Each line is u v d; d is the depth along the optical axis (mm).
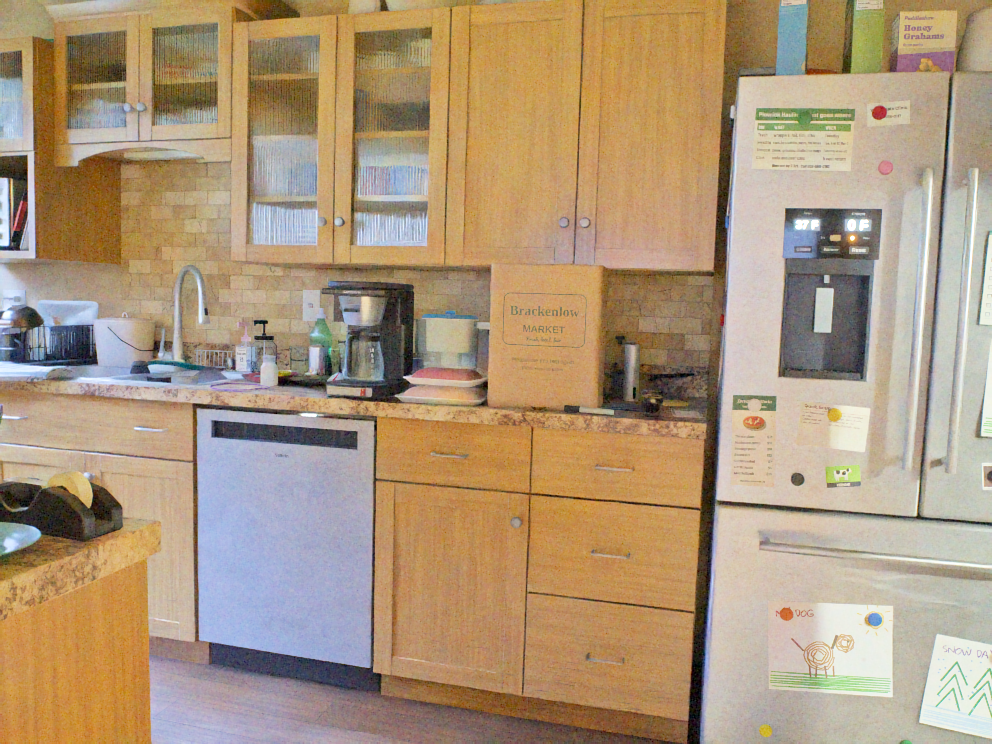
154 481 2538
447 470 2272
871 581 1861
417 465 2294
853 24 1934
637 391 2497
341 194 2575
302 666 2527
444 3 2559
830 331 1895
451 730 2268
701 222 2297
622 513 2154
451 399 2255
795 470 1885
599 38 2328
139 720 1002
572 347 2189
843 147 1800
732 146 2167
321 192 2592
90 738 919
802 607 1906
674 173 2312
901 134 1768
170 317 3174
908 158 1769
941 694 1837
